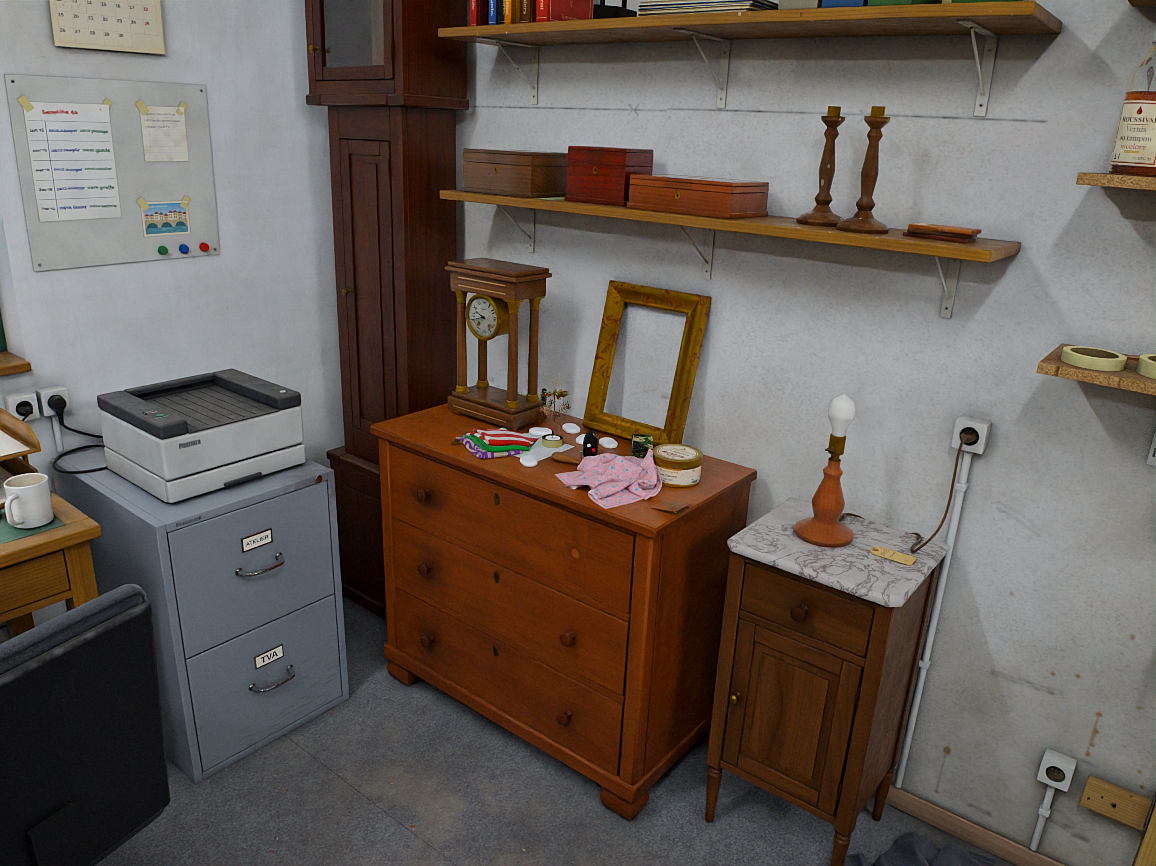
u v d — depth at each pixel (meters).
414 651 2.402
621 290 2.221
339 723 2.315
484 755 2.224
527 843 1.949
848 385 1.927
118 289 2.229
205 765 2.078
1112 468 1.628
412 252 2.403
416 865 1.874
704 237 2.066
